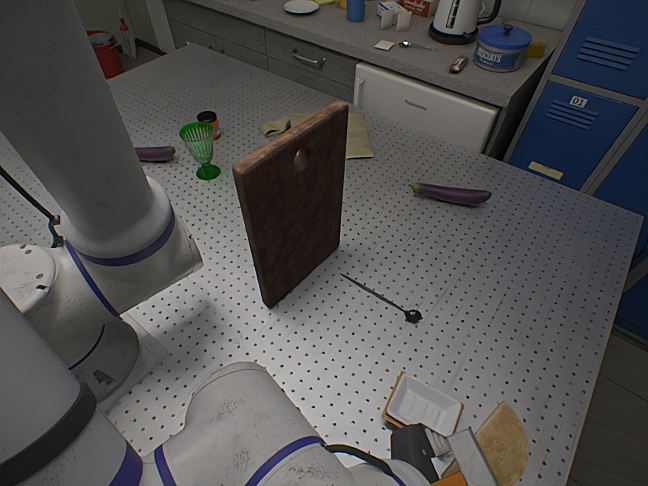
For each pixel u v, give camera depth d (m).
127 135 0.461
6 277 0.547
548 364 0.764
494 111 1.190
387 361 0.770
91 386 0.679
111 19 3.199
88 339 0.639
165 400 0.722
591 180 1.272
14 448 0.231
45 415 0.245
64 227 0.535
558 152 1.285
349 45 1.368
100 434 0.278
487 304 0.857
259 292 0.879
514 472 0.486
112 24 3.223
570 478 1.270
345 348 0.789
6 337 0.235
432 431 0.485
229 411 0.346
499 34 1.197
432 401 0.693
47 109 0.349
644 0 0.935
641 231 1.270
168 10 1.981
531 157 1.354
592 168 1.247
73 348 0.615
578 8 1.024
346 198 1.082
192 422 0.357
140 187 0.509
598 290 0.877
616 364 1.521
